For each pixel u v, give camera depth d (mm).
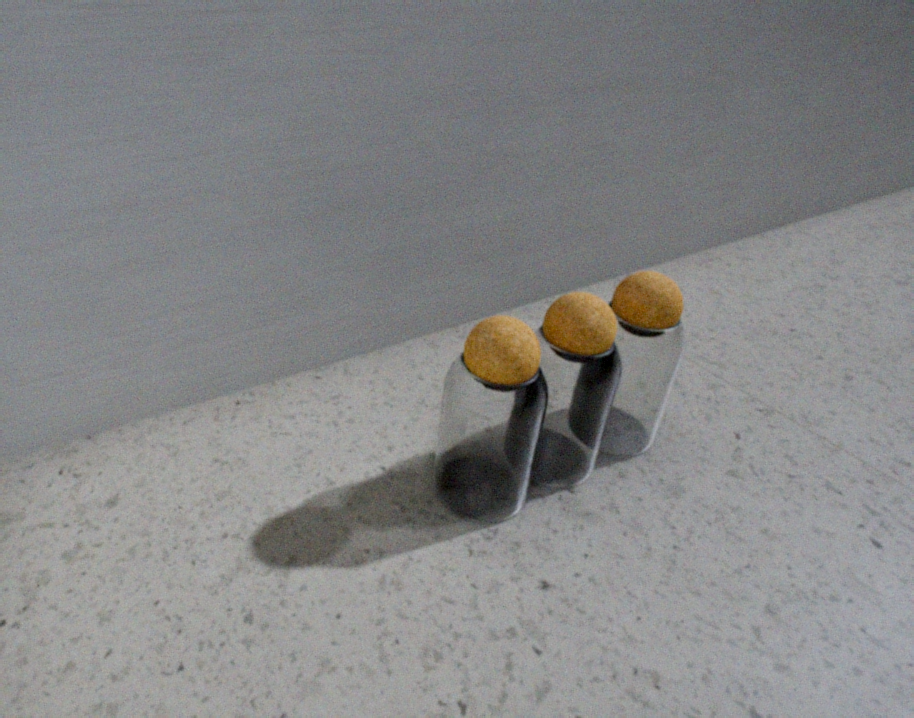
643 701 466
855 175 1347
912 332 935
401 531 600
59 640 498
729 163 1089
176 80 579
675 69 909
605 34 812
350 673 480
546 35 765
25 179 554
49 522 600
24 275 592
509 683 476
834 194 1340
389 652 495
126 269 639
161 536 589
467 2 691
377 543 587
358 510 621
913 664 497
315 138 676
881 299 1024
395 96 701
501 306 961
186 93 589
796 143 1168
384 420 741
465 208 831
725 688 476
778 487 657
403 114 717
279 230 707
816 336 921
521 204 879
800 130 1154
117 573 553
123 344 676
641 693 471
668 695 471
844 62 1121
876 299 1024
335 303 796
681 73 919
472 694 468
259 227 692
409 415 750
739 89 1006
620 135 916
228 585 545
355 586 547
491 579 555
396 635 508
